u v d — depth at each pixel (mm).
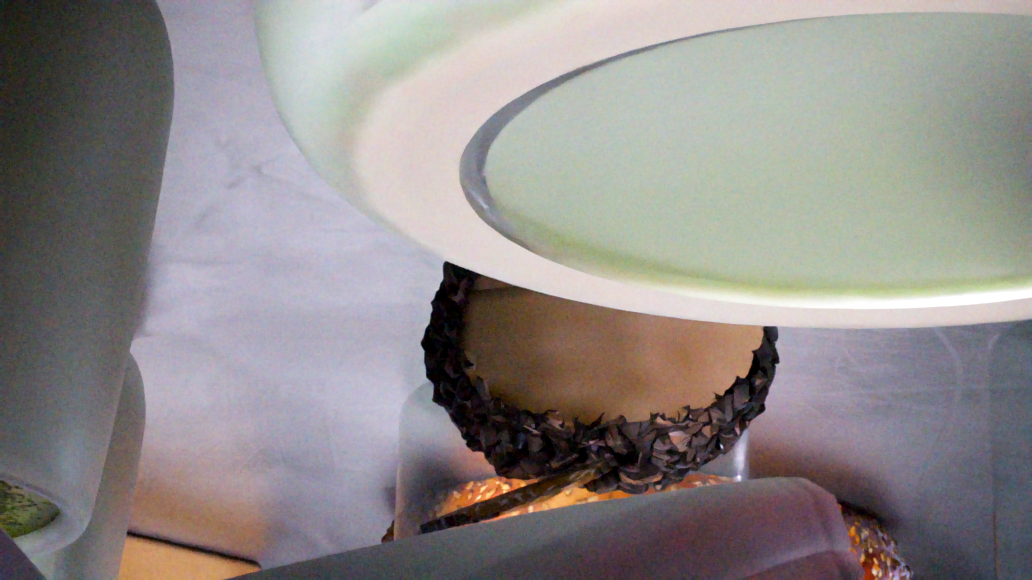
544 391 352
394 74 167
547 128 178
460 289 355
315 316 456
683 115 175
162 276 435
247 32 330
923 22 158
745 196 191
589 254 205
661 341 356
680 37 158
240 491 600
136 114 291
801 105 172
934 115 174
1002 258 204
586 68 167
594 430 352
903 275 209
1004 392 496
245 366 491
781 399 505
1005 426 522
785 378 490
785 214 194
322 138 181
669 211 194
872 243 201
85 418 283
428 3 159
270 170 382
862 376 487
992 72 166
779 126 176
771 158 183
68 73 278
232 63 341
